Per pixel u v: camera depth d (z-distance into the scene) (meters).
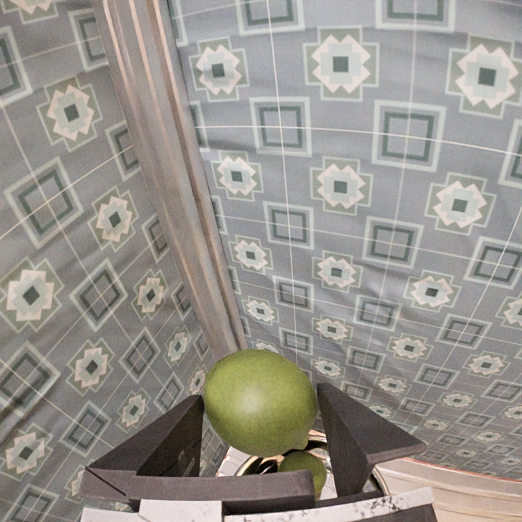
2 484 0.124
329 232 0.202
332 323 0.261
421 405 0.289
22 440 0.138
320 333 0.278
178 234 0.229
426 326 0.217
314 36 0.127
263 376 0.161
